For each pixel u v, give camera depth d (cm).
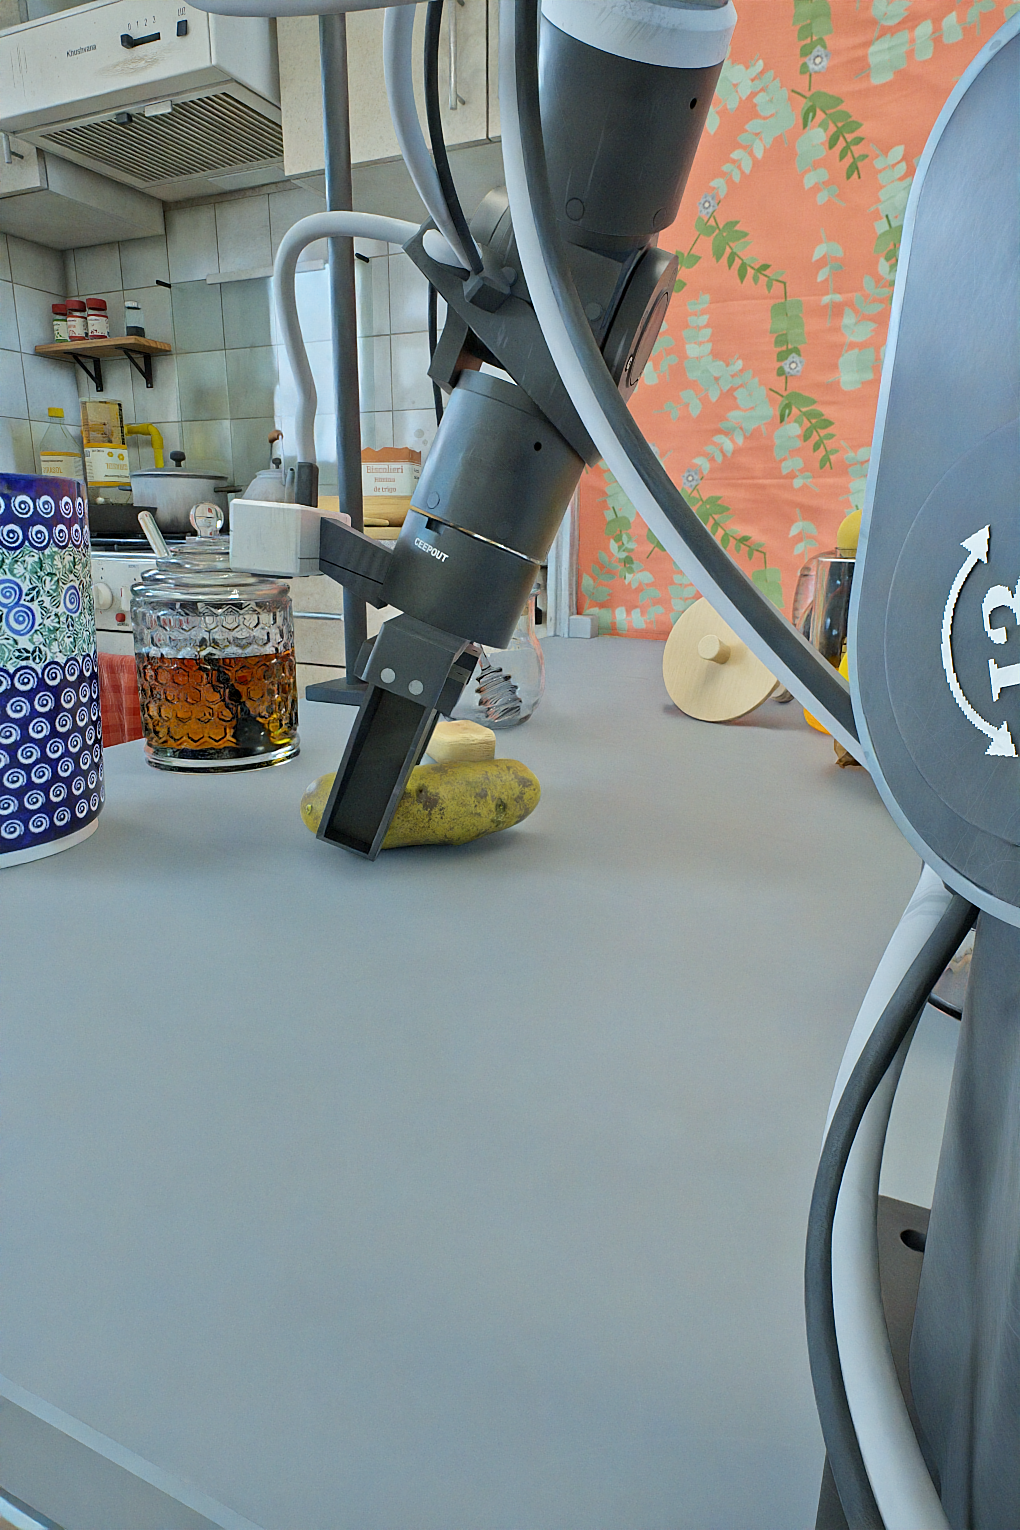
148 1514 13.6
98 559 161.1
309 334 200.6
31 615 35.0
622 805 45.3
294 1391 14.6
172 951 29.5
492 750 53.1
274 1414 14.2
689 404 105.5
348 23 147.8
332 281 65.2
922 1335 13.8
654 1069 23.2
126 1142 20.4
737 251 100.2
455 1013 25.8
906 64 91.1
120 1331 15.7
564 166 28.3
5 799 35.6
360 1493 13.1
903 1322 15.4
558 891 34.5
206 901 33.4
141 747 56.4
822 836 41.0
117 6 150.6
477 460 33.0
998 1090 11.7
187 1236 17.7
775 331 101.1
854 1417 10.4
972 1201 12.3
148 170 189.2
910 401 10.8
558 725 63.7
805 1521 12.8
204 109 161.1
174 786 48.1
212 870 36.4
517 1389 14.6
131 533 176.6
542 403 32.3
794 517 104.8
